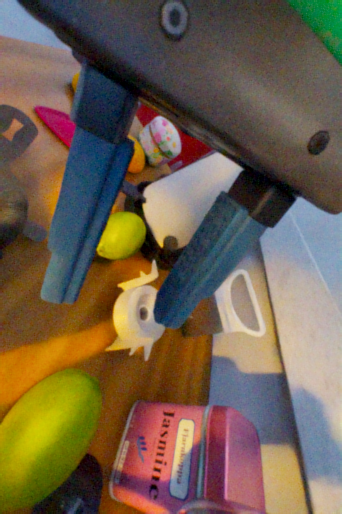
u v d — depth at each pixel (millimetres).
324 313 294
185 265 76
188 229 291
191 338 358
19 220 164
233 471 147
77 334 199
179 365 308
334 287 361
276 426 271
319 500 183
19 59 253
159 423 190
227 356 381
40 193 217
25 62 260
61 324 190
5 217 159
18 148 187
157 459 170
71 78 326
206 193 267
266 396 302
